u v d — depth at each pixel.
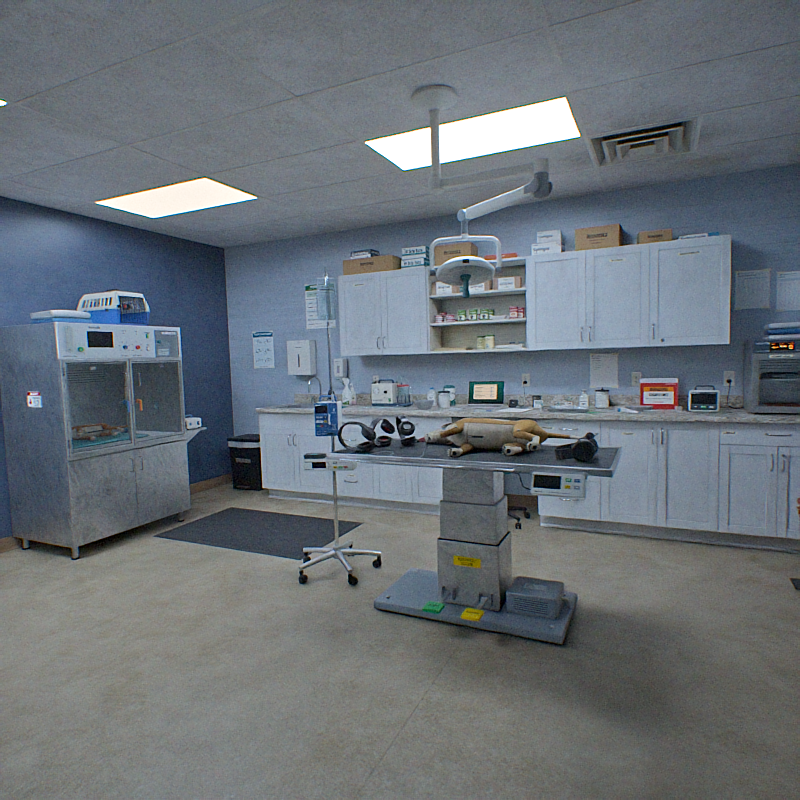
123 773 1.831
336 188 4.116
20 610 3.086
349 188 4.125
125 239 5.002
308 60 2.346
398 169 3.733
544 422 4.165
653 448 3.853
